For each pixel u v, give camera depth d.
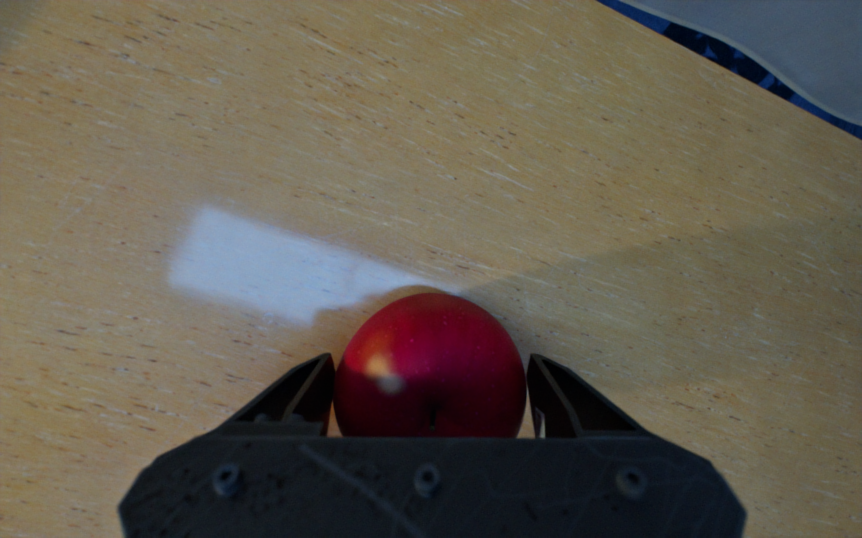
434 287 0.189
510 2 0.195
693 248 0.216
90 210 0.161
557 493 0.064
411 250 0.187
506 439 0.073
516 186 0.196
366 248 0.183
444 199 0.189
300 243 0.177
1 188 0.155
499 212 0.195
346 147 0.180
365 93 0.182
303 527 0.060
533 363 0.137
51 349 0.159
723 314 0.221
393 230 0.185
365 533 0.059
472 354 0.124
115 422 0.164
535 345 0.199
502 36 0.194
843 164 0.236
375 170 0.183
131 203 0.164
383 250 0.184
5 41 0.155
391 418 0.119
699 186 0.217
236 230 0.172
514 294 0.197
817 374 0.234
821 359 0.234
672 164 0.213
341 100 0.180
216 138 0.170
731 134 0.220
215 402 0.171
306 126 0.177
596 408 0.120
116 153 0.163
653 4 0.203
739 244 0.222
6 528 0.157
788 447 0.230
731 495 0.064
